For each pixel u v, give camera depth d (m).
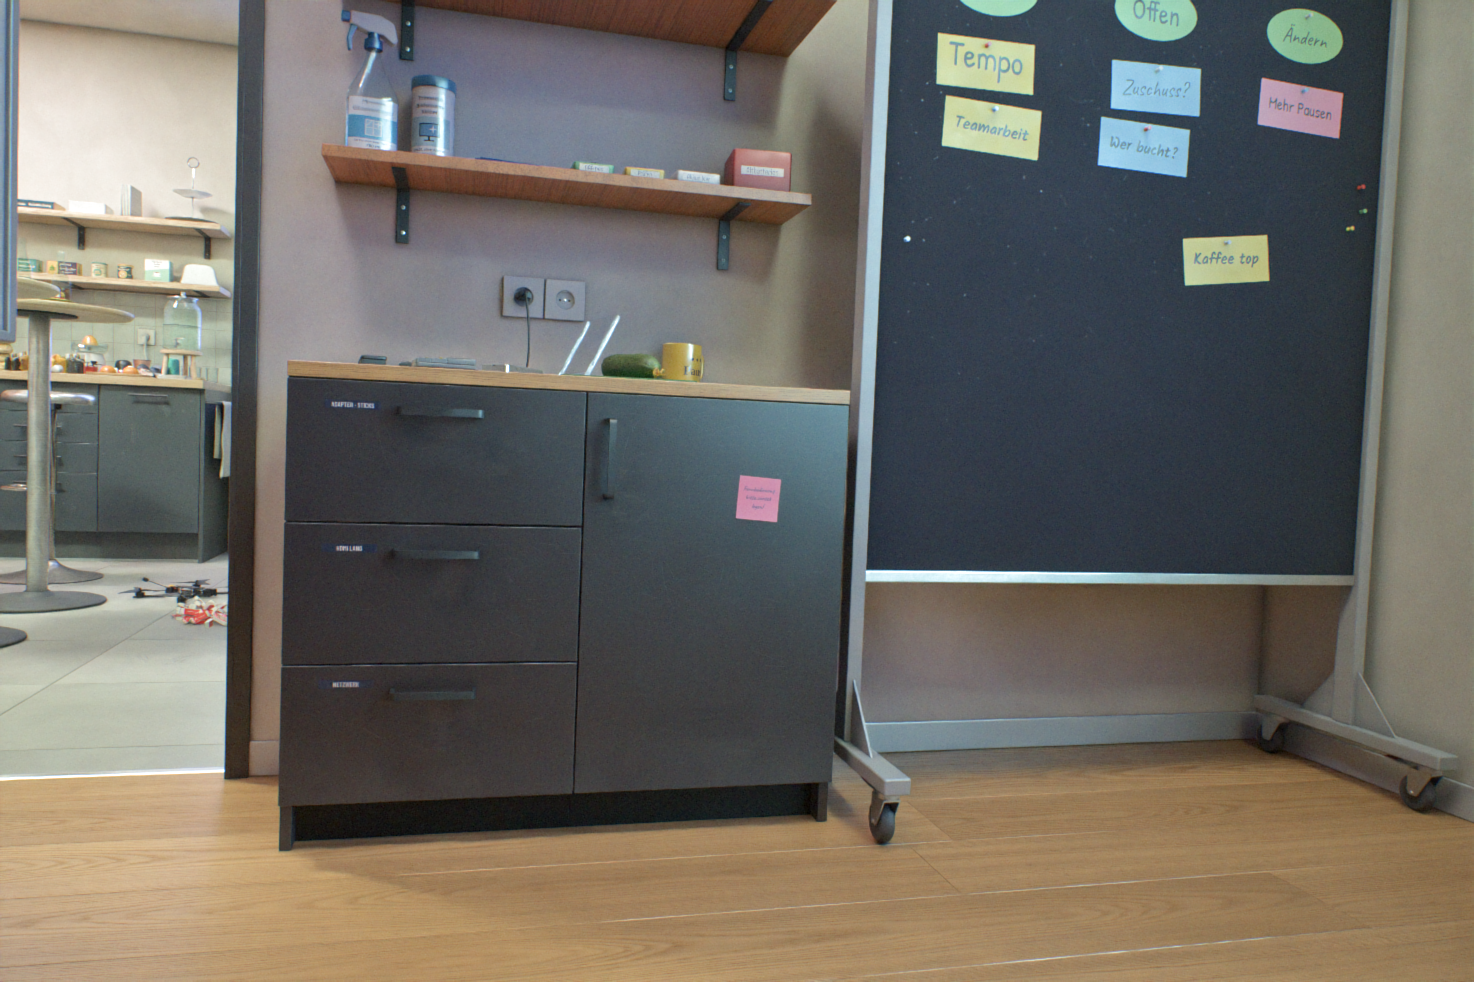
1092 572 2.110
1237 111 2.135
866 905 1.571
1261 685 2.608
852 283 2.297
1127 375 2.106
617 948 1.407
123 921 1.427
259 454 2.014
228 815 1.830
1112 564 2.120
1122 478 2.115
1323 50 2.177
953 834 1.879
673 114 2.179
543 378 1.728
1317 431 2.224
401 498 1.682
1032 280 2.044
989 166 2.009
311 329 2.026
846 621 1.987
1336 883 1.726
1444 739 2.122
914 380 1.995
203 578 4.640
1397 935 1.541
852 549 1.967
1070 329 2.069
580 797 1.842
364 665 1.682
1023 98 2.019
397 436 1.675
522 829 1.820
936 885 1.654
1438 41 2.179
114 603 3.913
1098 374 2.090
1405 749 2.117
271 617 2.035
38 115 5.369
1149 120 2.088
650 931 1.459
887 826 1.796
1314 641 2.450
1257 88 2.144
